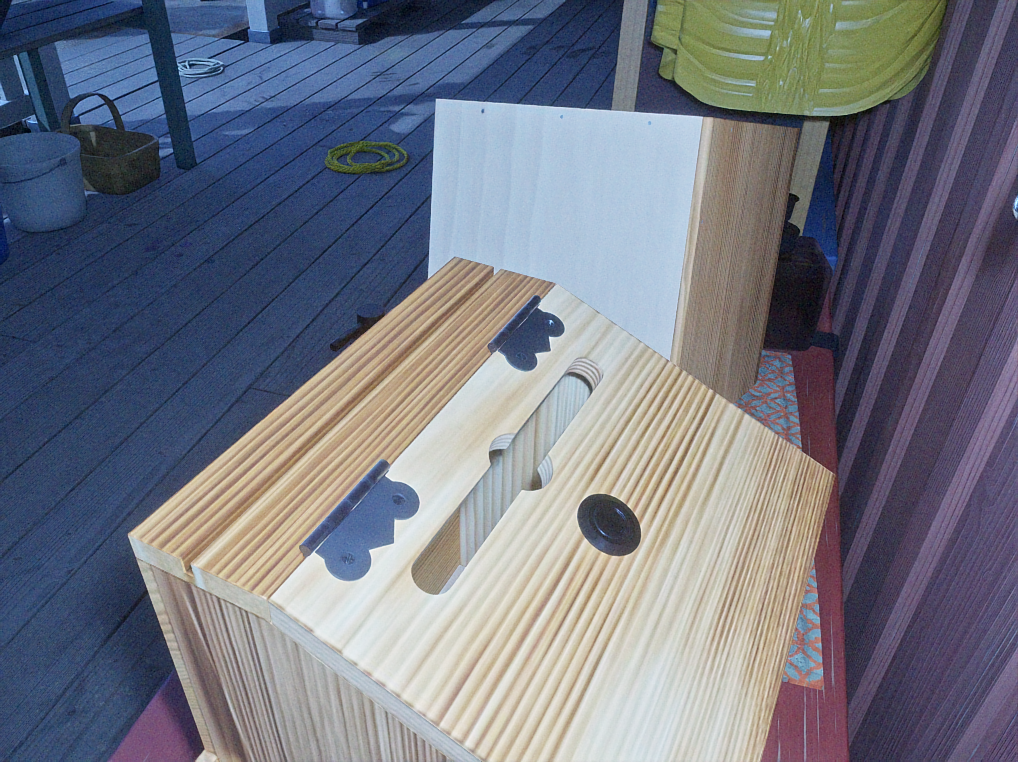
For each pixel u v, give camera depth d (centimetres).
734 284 63.3
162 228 211.0
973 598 46.4
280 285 189.2
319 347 169.1
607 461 36.4
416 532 30.4
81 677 106.2
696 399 41.5
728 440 40.4
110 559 122.2
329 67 332.2
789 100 82.5
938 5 77.2
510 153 58.1
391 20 392.7
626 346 42.1
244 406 152.6
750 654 32.6
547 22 406.0
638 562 33.4
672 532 35.2
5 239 193.4
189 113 282.6
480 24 398.6
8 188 198.6
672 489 36.8
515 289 42.7
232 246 204.1
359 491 30.0
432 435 33.6
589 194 55.8
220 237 207.9
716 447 39.8
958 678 43.1
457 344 38.5
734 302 64.5
